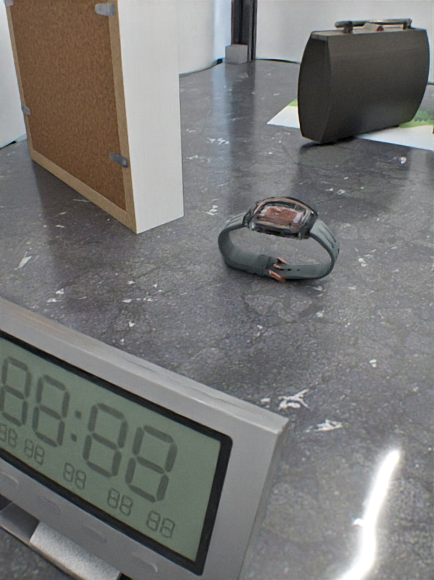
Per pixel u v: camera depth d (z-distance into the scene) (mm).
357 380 300
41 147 554
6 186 531
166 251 419
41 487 195
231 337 332
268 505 233
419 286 379
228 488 152
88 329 338
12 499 207
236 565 157
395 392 291
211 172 554
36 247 425
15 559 207
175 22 368
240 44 1061
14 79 629
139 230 443
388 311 354
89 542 188
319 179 541
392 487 239
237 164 573
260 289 376
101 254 415
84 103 428
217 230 448
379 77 598
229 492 152
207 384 298
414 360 313
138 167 411
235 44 1053
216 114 735
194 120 710
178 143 426
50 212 478
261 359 315
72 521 190
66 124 475
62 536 205
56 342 173
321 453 257
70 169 509
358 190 519
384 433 267
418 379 299
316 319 347
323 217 469
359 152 611
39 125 534
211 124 695
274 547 215
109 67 372
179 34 922
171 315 350
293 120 712
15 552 210
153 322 344
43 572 203
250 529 151
